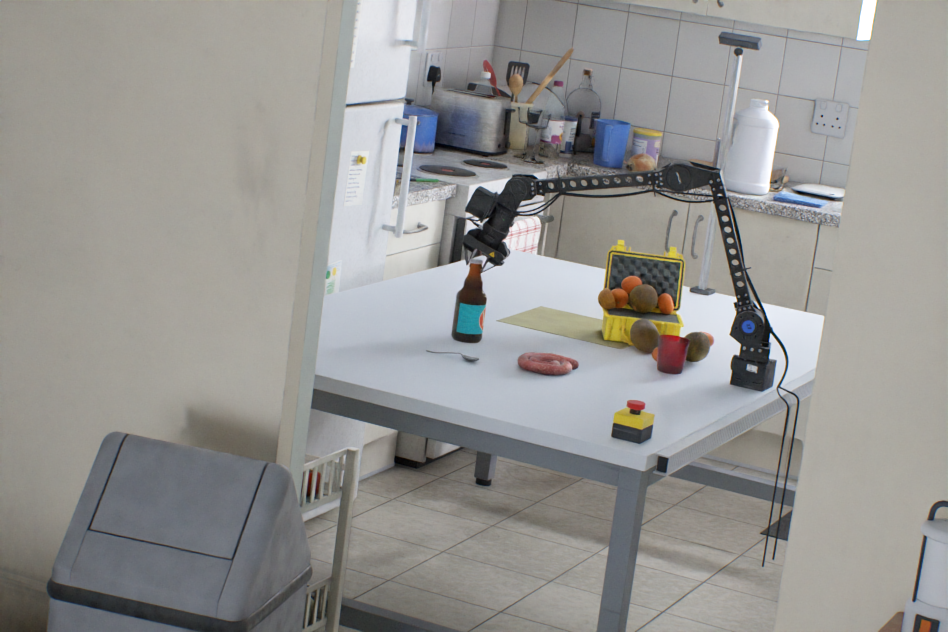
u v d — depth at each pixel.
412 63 7.684
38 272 4.374
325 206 4.174
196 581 3.704
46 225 4.351
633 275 5.833
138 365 4.304
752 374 5.364
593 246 7.583
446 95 7.465
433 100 7.495
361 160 6.006
